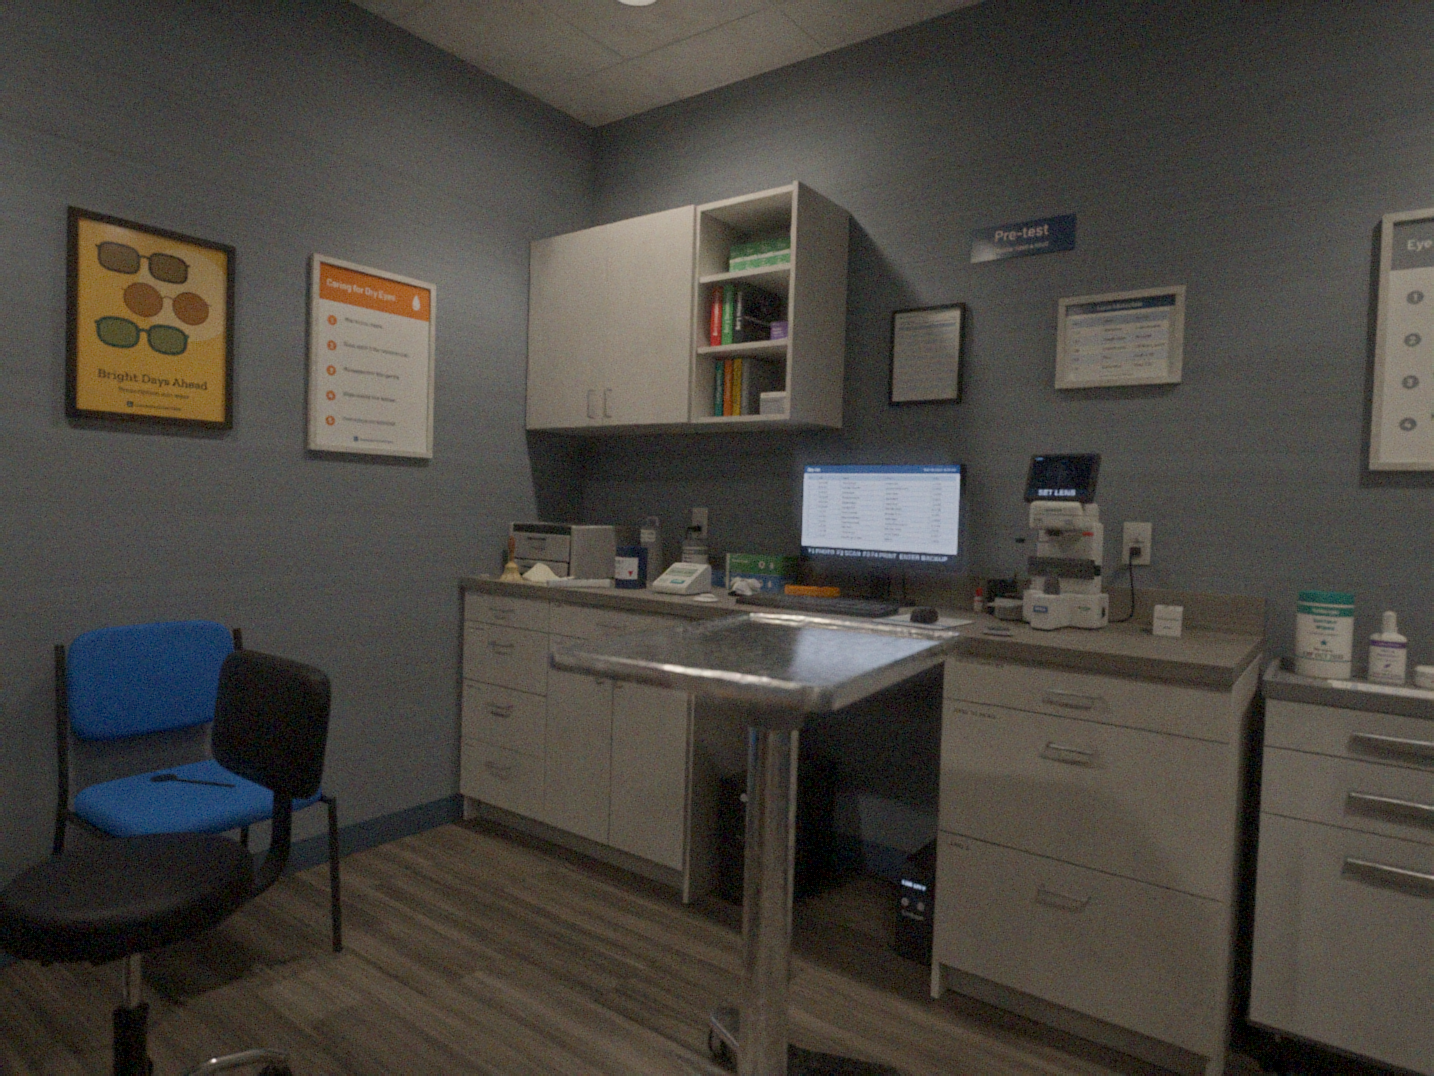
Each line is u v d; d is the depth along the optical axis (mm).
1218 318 2281
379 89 2849
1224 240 2272
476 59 3104
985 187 2646
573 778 2866
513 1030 1956
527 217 3365
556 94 3351
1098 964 1900
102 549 2282
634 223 3052
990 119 2636
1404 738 1687
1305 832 1793
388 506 2942
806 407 2752
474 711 3169
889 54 2832
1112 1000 1883
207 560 2490
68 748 2241
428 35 2954
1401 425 2049
